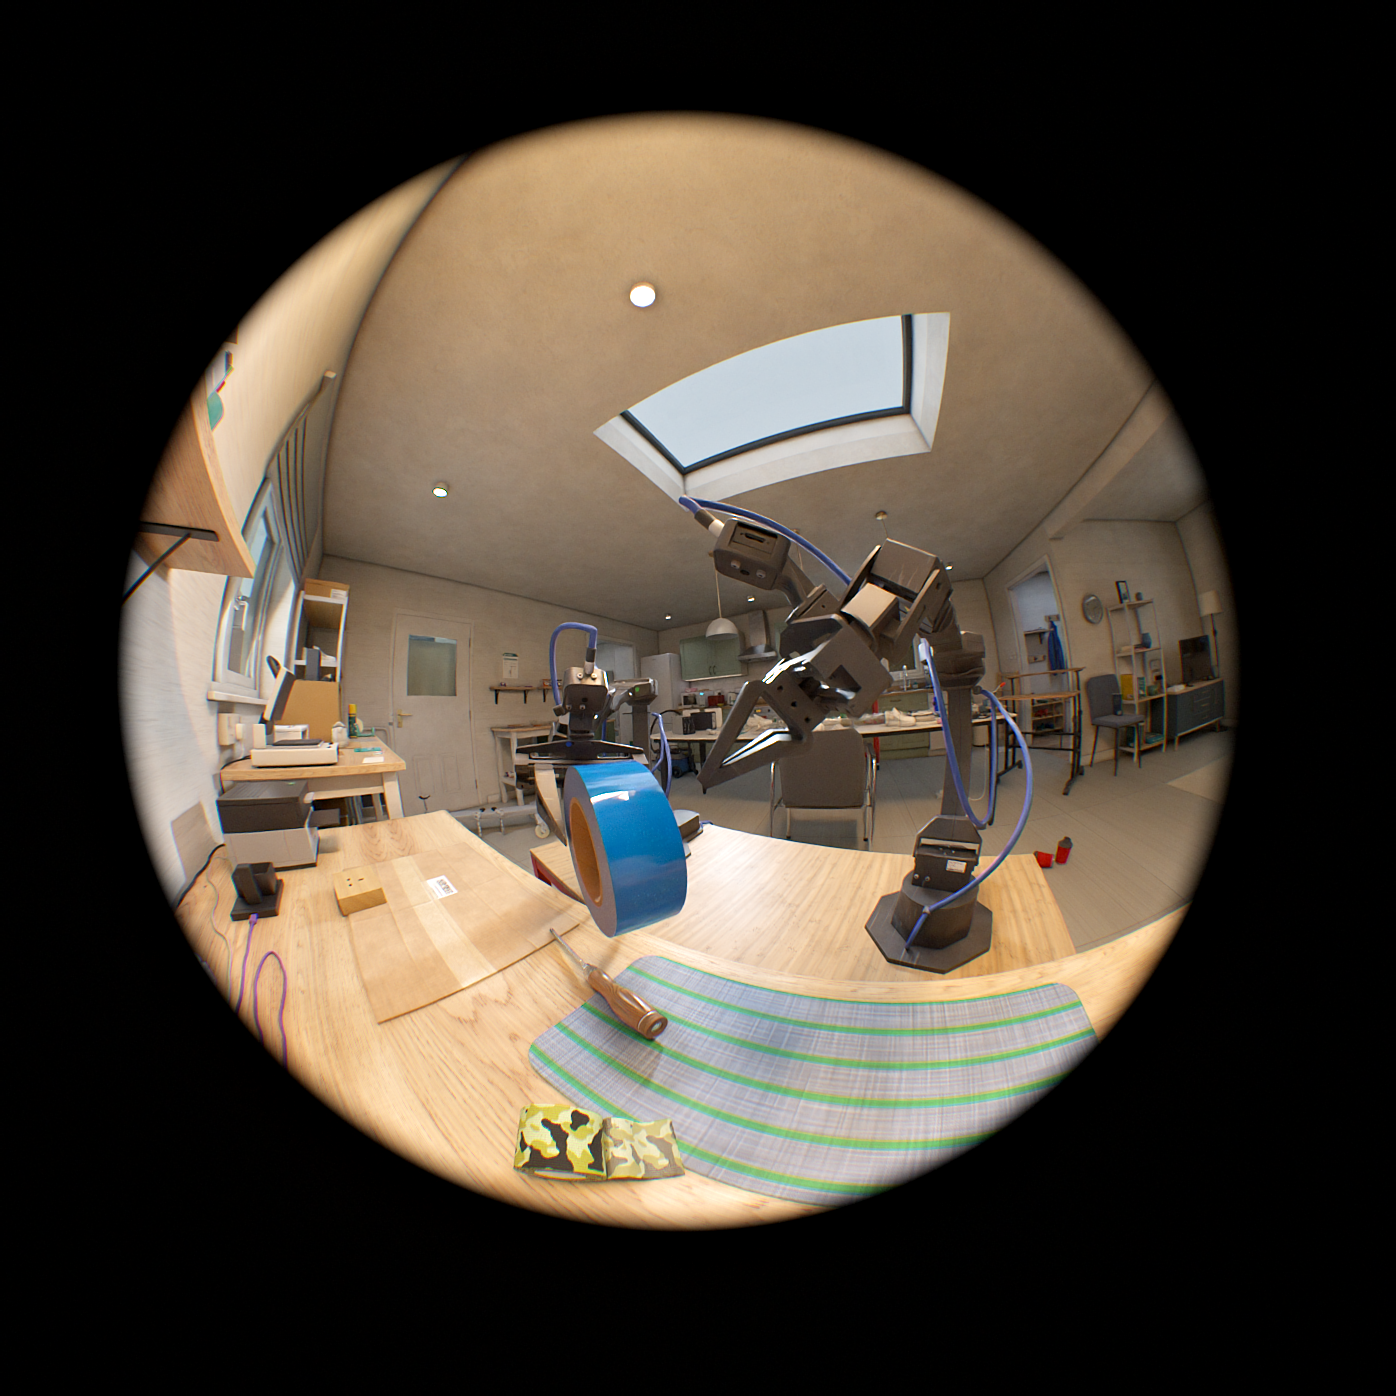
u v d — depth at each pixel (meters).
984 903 0.248
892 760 3.335
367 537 1.512
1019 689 2.390
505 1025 0.134
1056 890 0.453
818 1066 0.093
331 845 0.335
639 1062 0.118
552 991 0.195
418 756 2.190
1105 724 0.937
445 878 0.372
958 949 0.191
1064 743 1.791
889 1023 0.111
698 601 4.347
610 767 0.204
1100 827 0.524
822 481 1.710
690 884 0.540
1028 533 1.718
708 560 3.005
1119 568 0.883
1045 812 0.991
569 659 4.069
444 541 1.942
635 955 0.268
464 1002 0.145
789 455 1.708
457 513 1.657
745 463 1.877
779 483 1.772
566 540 2.349
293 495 0.451
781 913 0.408
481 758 2.789
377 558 1.831
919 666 3.777
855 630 0.174
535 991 0.190
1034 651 2.606
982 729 2.842
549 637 3.801
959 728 0.338
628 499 1.905
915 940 0.239
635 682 0.673
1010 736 2.626
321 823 0.300
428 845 0.481
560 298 0.509
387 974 0.132
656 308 0.615
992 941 0.173
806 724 0.164
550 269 0.381
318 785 0.437
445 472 1.247
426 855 0.432
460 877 0.388
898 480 1.562
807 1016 0.151
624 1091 0.086
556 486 1.650
